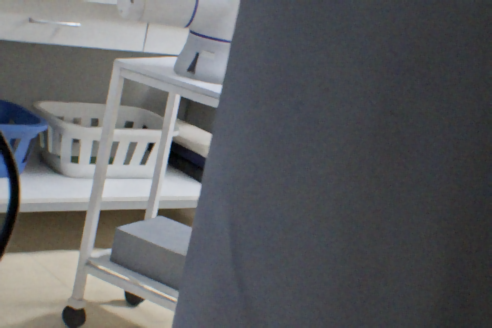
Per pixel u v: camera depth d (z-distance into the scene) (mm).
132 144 3993
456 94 1256
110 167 3691
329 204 1424
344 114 1402
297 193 1474
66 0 3167
